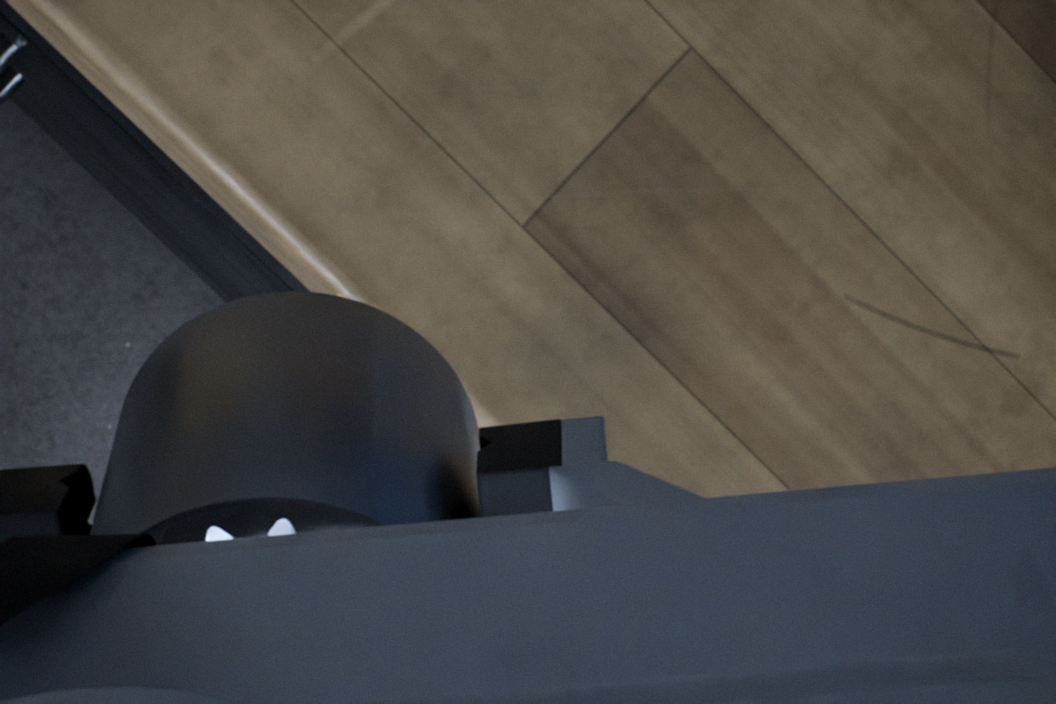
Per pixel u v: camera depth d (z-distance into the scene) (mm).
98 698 159
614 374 403
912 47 412
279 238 392
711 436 407
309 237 391
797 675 183
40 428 1263
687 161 404
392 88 392
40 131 1257
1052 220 419
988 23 415
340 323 273
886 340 413
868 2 410
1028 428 419
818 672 183
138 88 384
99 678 192
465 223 396
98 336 1268
